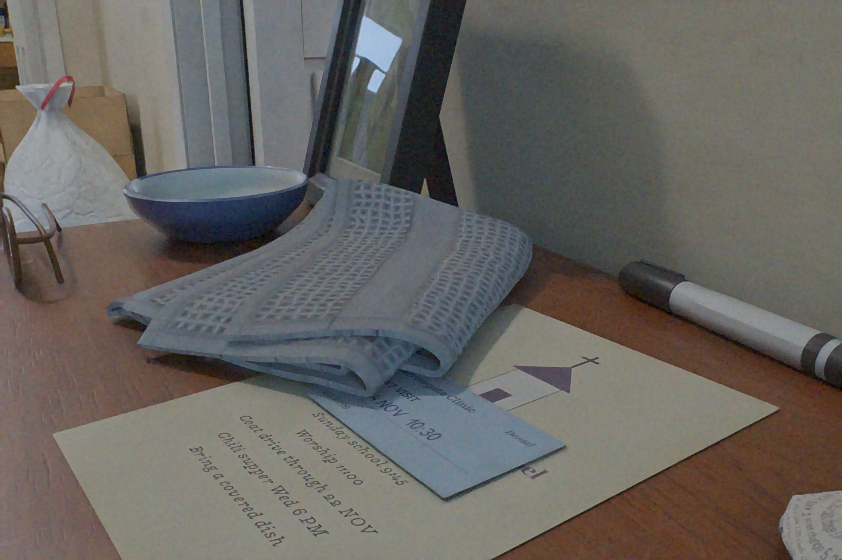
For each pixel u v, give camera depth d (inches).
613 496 9.00
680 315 14.32
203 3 57.74
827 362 11.50
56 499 9.05
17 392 11.73
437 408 10.96
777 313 14.09
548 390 11.57
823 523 7.80
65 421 10.85
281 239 17.26
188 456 9.89
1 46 171.44
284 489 9.16
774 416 10.78
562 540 8.24
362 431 10.36
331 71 22.80
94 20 105.28
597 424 10.57
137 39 74.97
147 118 76.93
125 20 80.09
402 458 9.70
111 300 15.67
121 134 80.33
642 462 9.64
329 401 11.18
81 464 9.73
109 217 67.54
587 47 17.56
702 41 14.66
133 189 20.35
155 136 74.19
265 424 10.66
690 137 15.28
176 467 9.64
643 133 16.41
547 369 12.27
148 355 13.02
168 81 60.30
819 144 12.84
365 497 8.99
